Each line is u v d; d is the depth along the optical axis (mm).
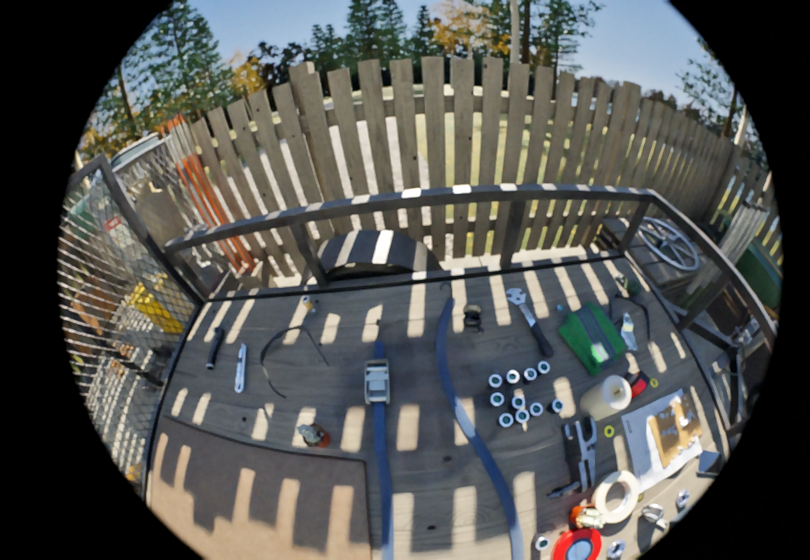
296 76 725
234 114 729
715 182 1064
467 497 330
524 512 287
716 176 1008
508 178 1119
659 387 400
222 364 555
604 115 850
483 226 1325
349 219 1215
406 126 911
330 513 299
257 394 499
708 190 1126
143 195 626
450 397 493
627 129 886
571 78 741
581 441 333
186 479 269
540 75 749
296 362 574
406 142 962
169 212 772
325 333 643
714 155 874
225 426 416
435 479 365
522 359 549
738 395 261
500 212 1264
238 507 265
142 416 668
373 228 1271
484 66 736
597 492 264
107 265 1076
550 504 287
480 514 300
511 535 251
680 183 1107
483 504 315
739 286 265
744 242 505
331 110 834
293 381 534
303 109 835
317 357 587
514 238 678
